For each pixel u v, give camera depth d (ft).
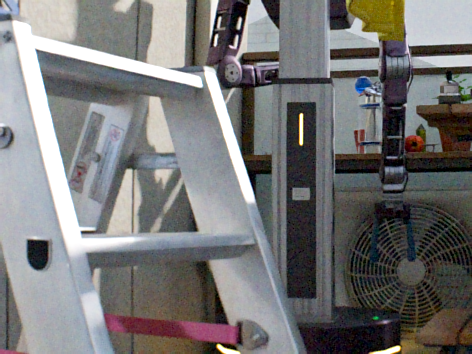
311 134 7.810
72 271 2.751
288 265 7.625
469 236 9.027
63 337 2.723
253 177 10.507
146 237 3.231
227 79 8.486
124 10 7.788
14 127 2.931
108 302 7.189
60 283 2.758
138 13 8.099
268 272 3.907
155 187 8.277
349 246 9.234
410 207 9.221
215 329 3.948
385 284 9.070
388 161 8.381
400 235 9.132
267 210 10.626
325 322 7.502
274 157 7.795
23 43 3.024
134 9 7.991
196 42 9.365
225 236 3.740
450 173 10.306
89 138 4.395
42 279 2.789
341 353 7.283
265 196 10.659
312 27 8.028
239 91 10.780
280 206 7.737
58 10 6.647
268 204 10.636
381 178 8.436
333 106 8.090
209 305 9.440
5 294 5.720
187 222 8.993
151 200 8.172
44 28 6.435
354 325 7.379
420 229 9.994
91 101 4.186
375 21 3.336
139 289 7.791
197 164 4.127
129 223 7.689
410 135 9.505
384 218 8.383
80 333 2.700
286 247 7.654
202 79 4.188
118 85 3.686
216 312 9.220
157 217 8.280
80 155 4.401
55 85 3.901
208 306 9.410
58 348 2.725
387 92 8.292
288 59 7.987
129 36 7.873
